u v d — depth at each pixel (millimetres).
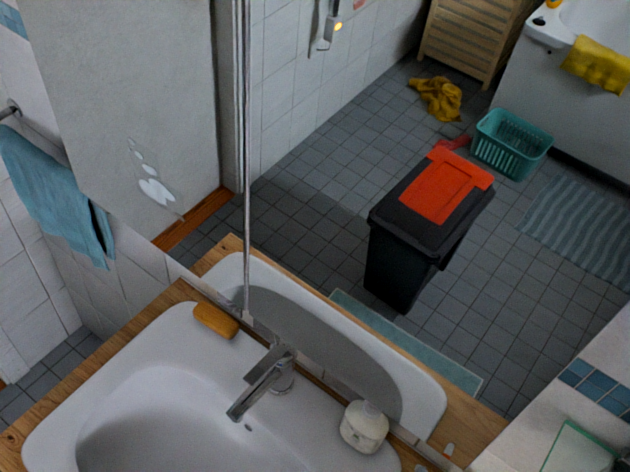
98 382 1033
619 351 596
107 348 1096
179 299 1173
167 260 1203
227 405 1056
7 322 1741
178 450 1109
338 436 1011
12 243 1586
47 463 945
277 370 974
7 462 961
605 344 602
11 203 1507
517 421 787
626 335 577
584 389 665
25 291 1732
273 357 928
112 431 1073
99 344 2033
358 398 1050
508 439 828
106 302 1697
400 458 1019
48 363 1976
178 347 1086
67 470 941
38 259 1703
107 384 1032
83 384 1028
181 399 1134
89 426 1008
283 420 1019
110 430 1068
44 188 1130
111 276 1510
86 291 1760
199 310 1097
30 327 1842
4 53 1062
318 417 1028
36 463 943
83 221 1126
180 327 1111
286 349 943
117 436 1087
